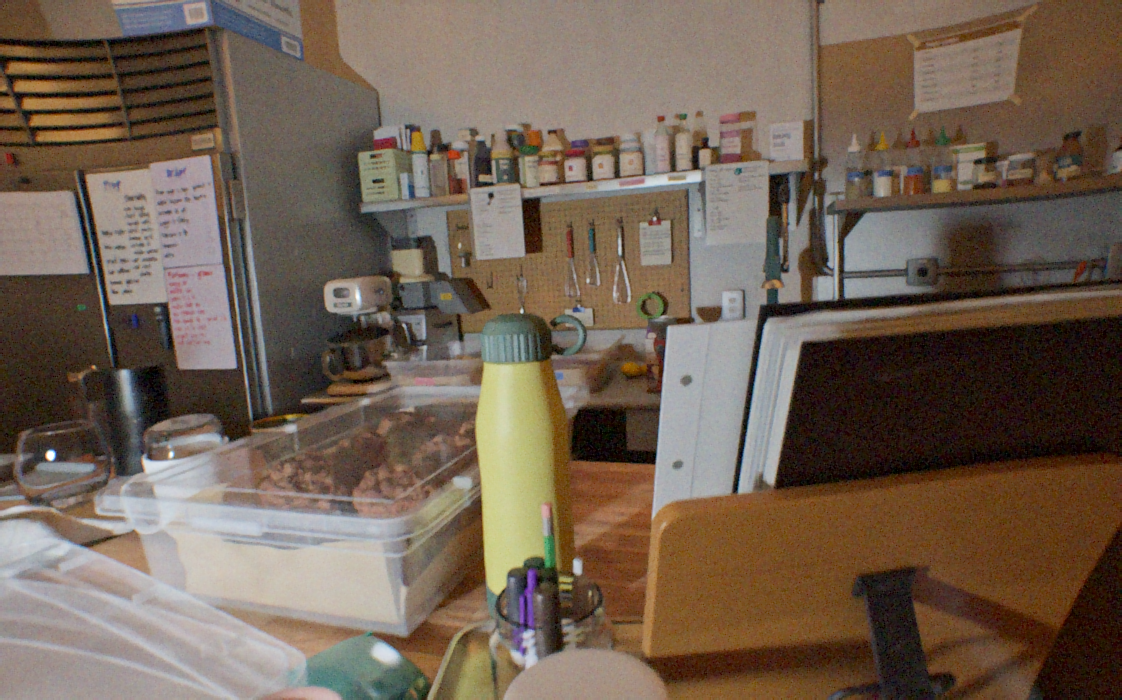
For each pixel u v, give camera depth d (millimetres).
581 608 392
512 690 305
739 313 2553
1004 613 364
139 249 2222
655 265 2642
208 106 2092
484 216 2512
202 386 2233
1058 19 2157
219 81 2085
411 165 2735
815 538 305
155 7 2078
